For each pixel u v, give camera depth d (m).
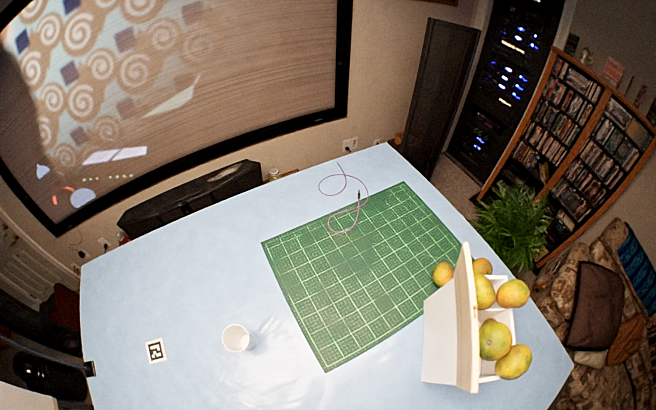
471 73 1.743
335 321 0.592
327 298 0.634
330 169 0.967
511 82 1.460
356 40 1.229
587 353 0.620
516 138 1.431
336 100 1.481
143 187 1.146
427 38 0.790
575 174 1.059
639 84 0.408
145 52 0.703
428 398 0.444
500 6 1.143
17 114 0.338
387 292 0.646
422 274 0.679
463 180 2.234
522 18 1.052
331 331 0.574
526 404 0.366
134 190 1.118
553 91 1.001
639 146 0.515
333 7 0.997
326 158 1.881
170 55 0.790
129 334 0.494
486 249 0.731
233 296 0.626
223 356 0.510
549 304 0.930
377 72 1.486
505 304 0.381
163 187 1.277
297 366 0.511
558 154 1.147
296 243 0.745
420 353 0.529
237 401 0.433
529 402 0.367
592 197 0.961
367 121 1.799
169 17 0.654
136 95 0.815
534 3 0.872
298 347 0.545
